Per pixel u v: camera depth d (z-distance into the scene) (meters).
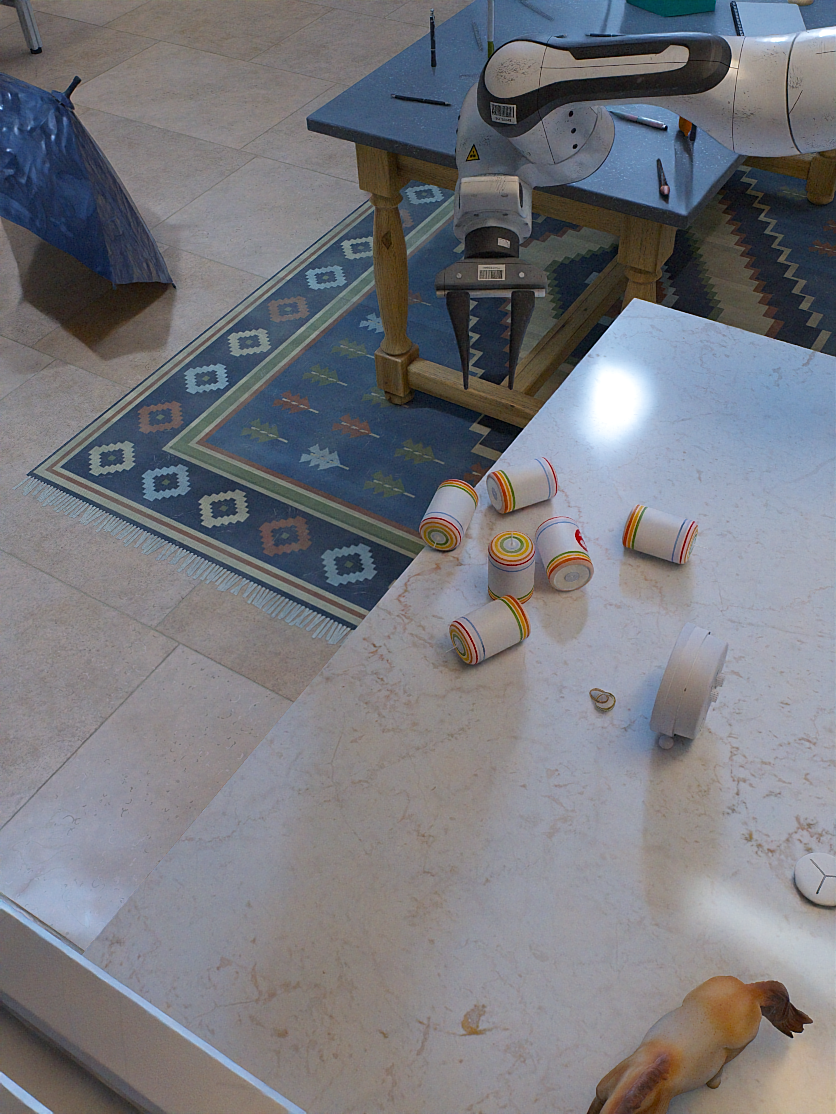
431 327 3.072
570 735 1.081
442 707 1.111
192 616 2.387
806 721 1.080
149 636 2.353
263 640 2.332
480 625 1.117
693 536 1.200
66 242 2.783
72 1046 0.211
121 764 2.135
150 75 4.319
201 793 2.083
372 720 1.103
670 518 1.209
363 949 0.942
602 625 1.174
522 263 1.201
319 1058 0.882
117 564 2.504
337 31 4.536
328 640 2.323
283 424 2.810
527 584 1.177
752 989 0.791
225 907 0.973
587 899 0.964
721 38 1.027
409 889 0.978
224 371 2.974
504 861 0.992
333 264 3.316
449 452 2.709
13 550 2.549
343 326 3.093
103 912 1.927
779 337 2.971
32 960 0.222
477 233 1.204
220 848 1.013
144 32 4.617
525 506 1.293
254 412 2.849
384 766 1.066
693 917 0.948
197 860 1.006
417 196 3.572
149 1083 0.205
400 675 1.140
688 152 2.109
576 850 0.996
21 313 3.218
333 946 0.945
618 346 1.510
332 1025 0.899
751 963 0.919
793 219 3.377
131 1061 0.208
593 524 1.278
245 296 3.228
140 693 2.250
